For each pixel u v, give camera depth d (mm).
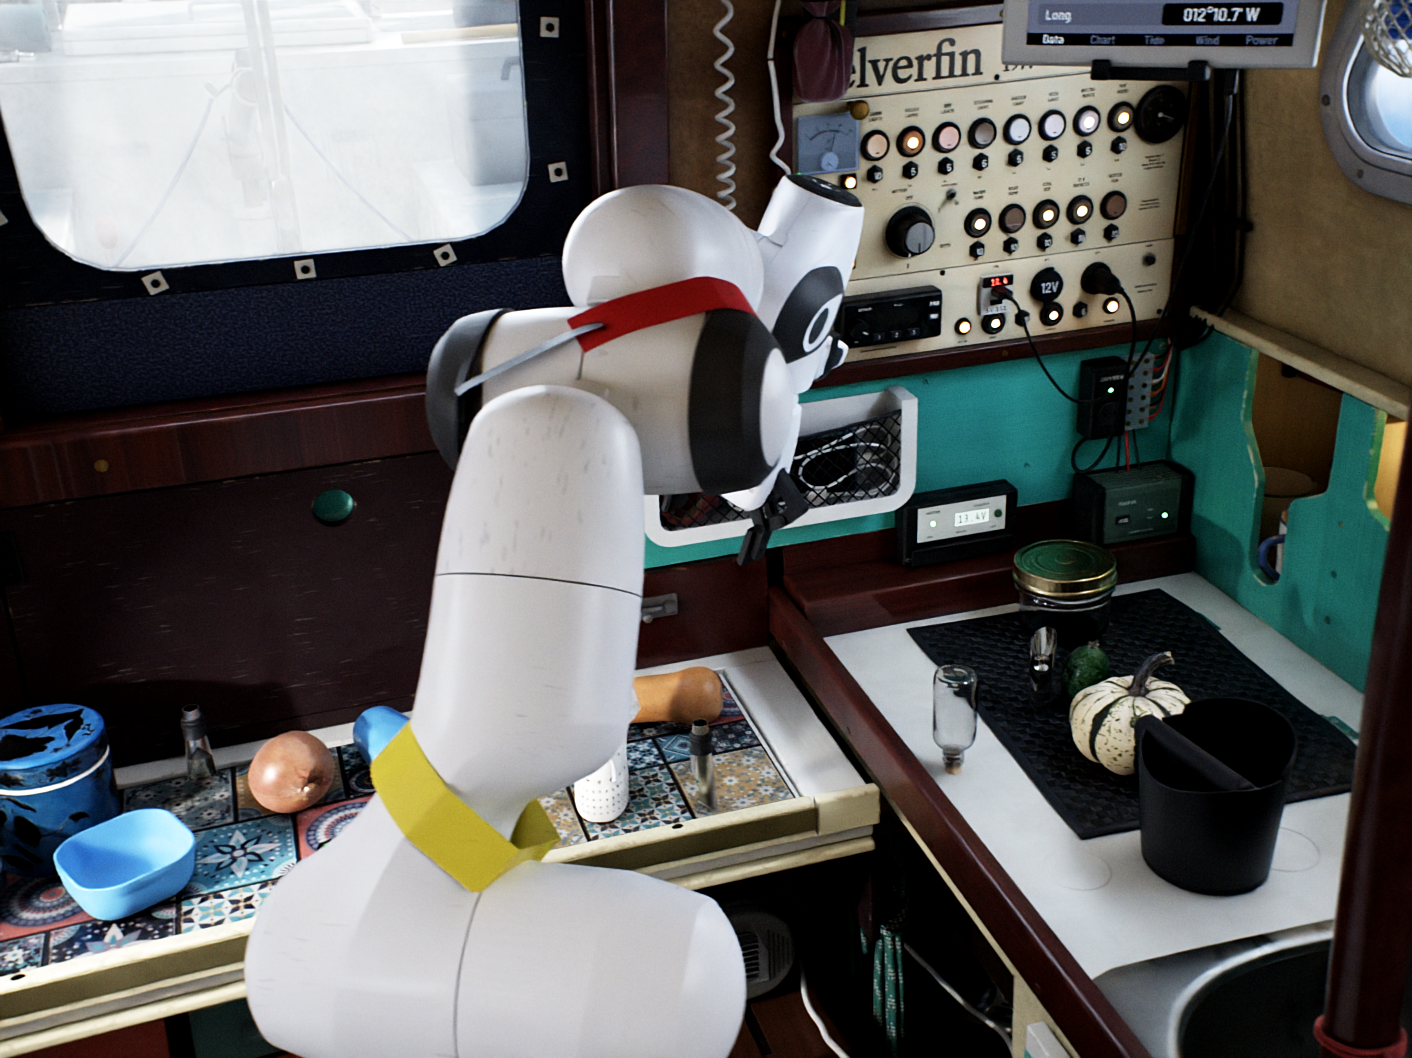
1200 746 1392
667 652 1753
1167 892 1336
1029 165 1659
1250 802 1285
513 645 807
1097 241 1717
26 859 1457
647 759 1595
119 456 1489
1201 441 1796
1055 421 1800
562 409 837
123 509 1516
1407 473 768
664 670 1752
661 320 922
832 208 1328
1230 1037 1275
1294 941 1280
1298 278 1633
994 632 1728
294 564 1586
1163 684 1487
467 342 938
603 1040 773
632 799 1534
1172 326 1774
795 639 1695
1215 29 1305
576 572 818
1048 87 1632
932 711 1593
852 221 1343
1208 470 1792
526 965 782
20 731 1465
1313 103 1536
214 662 1600
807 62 1509
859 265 1644
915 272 1668
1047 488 1832
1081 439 1800
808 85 1516
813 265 1299
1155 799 1322
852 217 1341
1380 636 804
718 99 1552
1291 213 1613
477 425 853
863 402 1715
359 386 1568
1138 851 1385
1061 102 1643
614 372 906
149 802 1563
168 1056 1518
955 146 1621
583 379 909
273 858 1473
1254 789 1281
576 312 941
